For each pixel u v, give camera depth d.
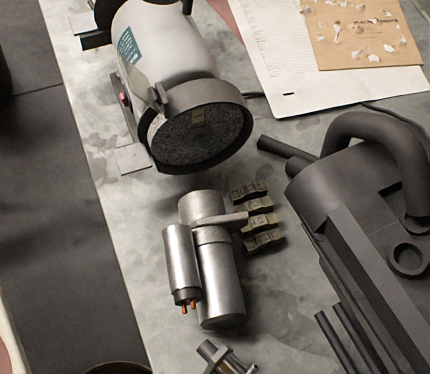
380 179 0.735
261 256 0.859
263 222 0.861
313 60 1.072
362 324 0.691
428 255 0.693
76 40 1.087
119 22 0.886
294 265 0.853
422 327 0.628
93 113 0.995
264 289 0.832
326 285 0.837
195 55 0.827
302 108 1.002
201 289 0.768
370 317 0.684
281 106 1.004
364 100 1.017
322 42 1.092
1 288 0.776
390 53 1.082
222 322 0.757
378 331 0.675
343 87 1.034
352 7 1.144
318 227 0.731
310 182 0.741
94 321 1.627
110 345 1.593
